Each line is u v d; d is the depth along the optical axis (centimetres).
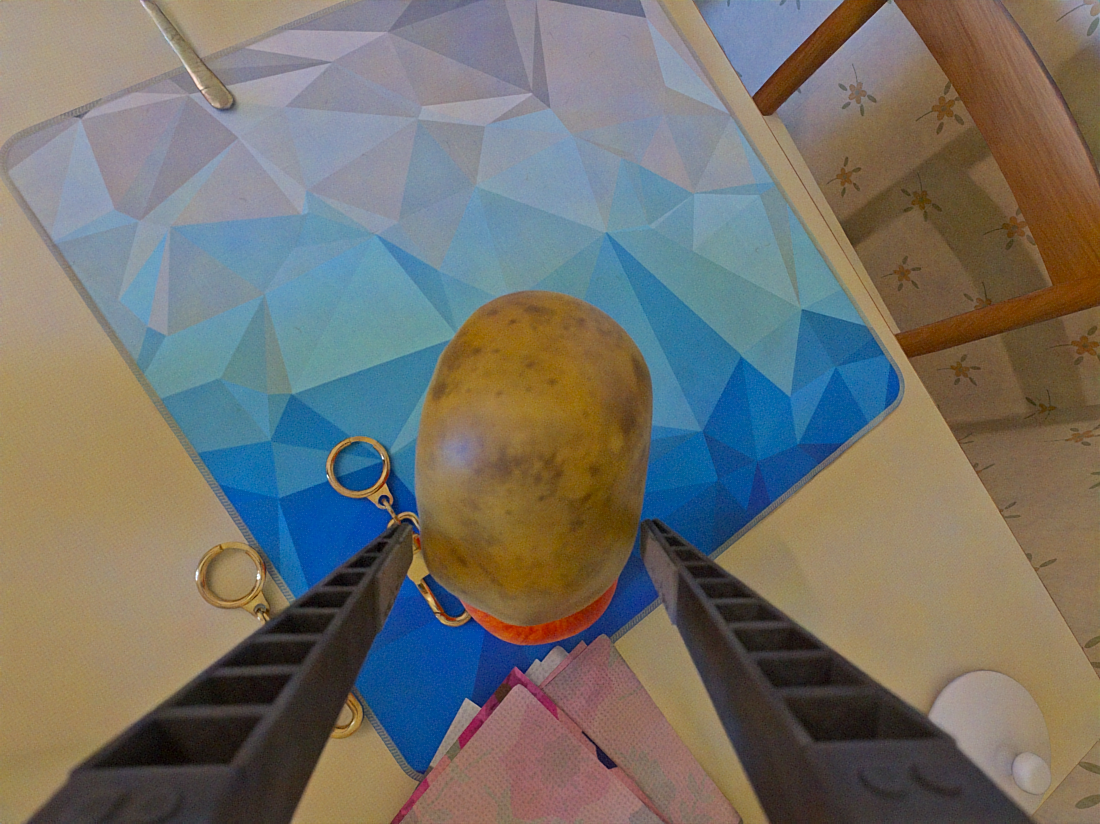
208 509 25.6
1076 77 61.2
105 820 5.8
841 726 7.9
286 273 27.3
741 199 33.6
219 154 27.3
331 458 26.4
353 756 25.7
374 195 28.8
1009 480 71.8
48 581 24.0
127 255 25.9
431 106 30.0
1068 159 49.8
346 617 10.2
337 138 28.7
